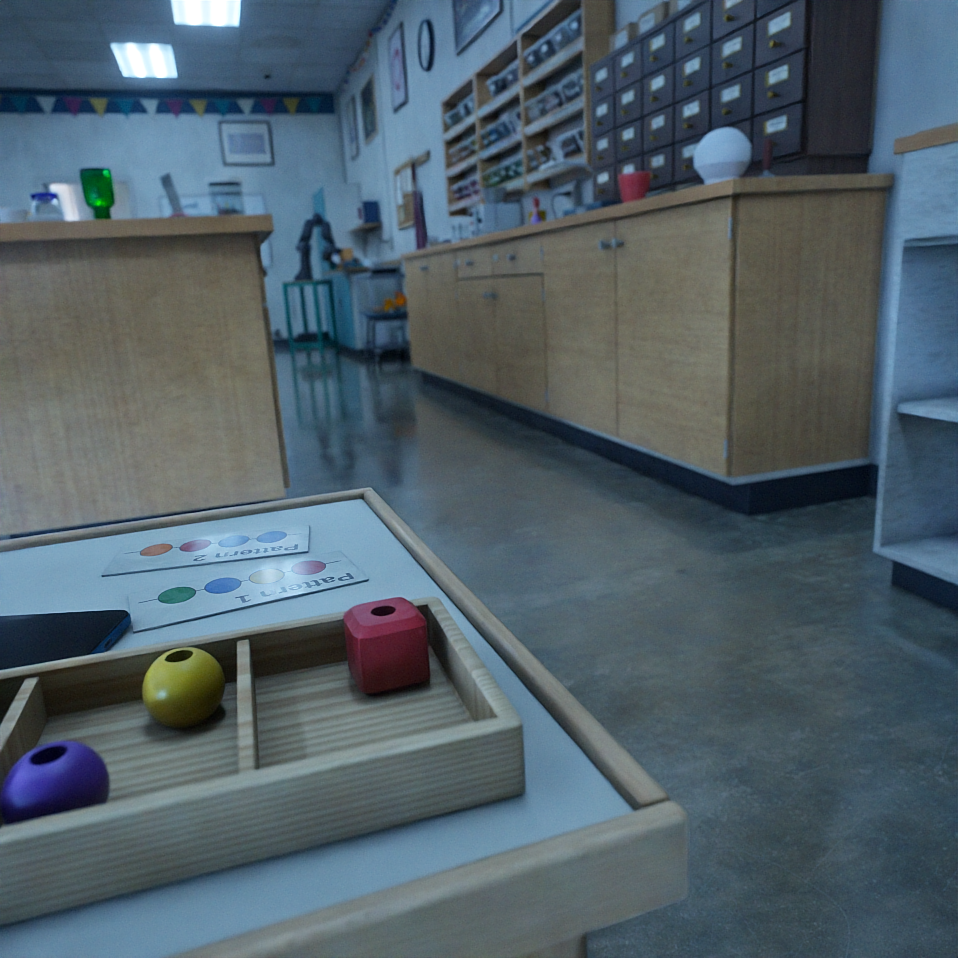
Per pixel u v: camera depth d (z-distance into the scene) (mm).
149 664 378
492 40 4672
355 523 667
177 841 267
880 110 2110
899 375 1565
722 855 950
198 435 2220
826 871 916
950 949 806
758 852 951
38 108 8864
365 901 248
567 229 2916
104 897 264
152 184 9364
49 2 6327
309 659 401
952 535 1686
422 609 413
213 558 595
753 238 2018
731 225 2000
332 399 5048
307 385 5871
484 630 441
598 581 1809
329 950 240
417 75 6287
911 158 1435
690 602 1666
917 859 926
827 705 1253
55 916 260
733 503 2261
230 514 708
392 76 6992
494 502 2499
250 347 2211
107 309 2082
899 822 988
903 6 2005
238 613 494
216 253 2132
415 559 577
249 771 282
